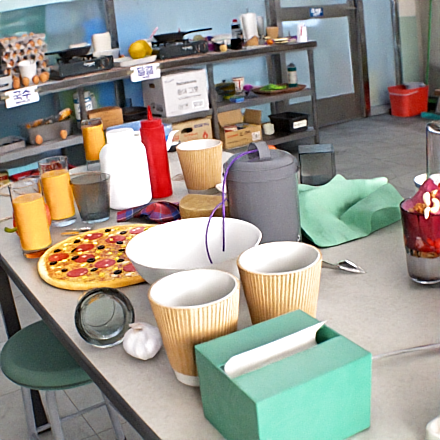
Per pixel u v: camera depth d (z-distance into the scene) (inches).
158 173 56.01
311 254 31.32
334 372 22.32
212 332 27.09
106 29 176.52
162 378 29.32
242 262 31.10
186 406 27.00
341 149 191.15
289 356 23.53
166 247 40.19
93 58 153.61
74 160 184.52
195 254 40.46
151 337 30.47
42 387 51.33
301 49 181.75
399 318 32.20
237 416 22.77
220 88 189.47
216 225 40.51
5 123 271.49
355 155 182.89
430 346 28.52
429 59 241.74
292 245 32.10
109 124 157.34
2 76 141.94
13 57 152.72
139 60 156.54
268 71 204.48
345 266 39.13
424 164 167.54
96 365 30.90
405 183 153.08
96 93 184.42
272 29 191.29
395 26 233.97
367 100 233.88
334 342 24.10
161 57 161.15
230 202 41.13
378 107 237.85
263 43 183.20
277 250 32.35
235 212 40.91
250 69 259.89
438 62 238.19
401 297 34.37
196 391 28.05
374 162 173.85
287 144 203.84
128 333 30.78
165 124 150.65
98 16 294.36
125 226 49.18
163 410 26.85
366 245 41.90
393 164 170.22
